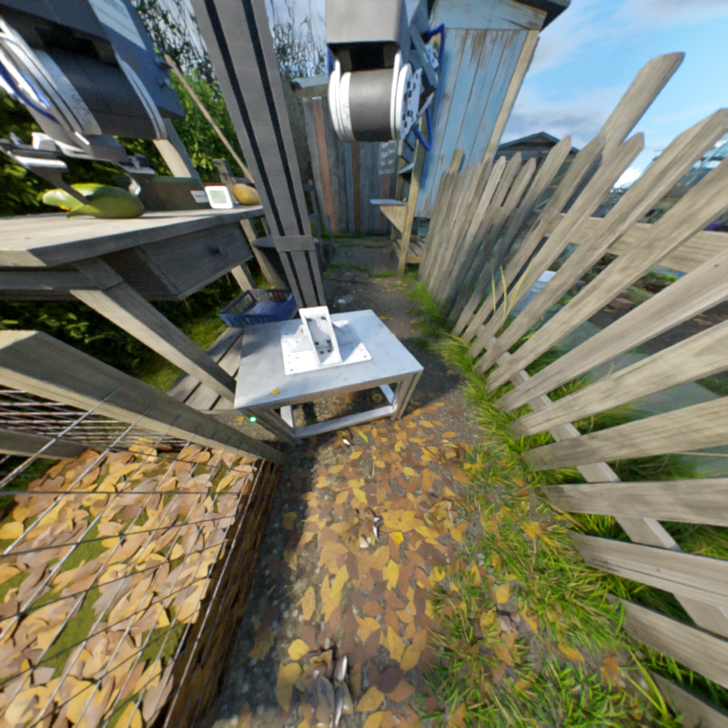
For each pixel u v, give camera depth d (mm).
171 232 371
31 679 295
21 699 282
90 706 279
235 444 427
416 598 487
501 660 417
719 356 321
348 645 436
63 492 181
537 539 572
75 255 248
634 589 471
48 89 169
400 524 595
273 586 501
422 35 302
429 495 642
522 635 449
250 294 1314
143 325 349
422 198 1647
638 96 459
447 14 1014
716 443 324
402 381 591
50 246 228
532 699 391
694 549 544
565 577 514
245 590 475
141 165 373
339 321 676
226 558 415
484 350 1178
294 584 505
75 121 189
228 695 394
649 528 412
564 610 474
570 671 415
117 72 185
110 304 310
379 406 921
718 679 322
